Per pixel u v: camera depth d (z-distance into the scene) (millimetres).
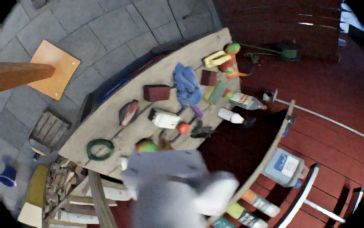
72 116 859
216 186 92
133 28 890
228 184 91
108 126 343
